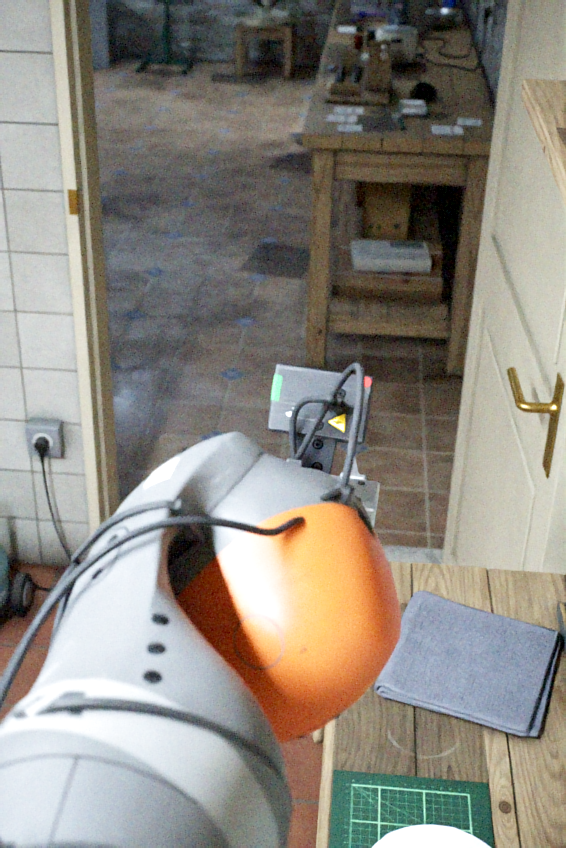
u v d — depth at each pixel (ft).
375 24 17.230
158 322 14.274
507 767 4.235
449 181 12.083
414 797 4.090
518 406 5.347
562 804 4.086
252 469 1.982
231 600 1.859
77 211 8.132
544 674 4.589
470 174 11.943
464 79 14.121
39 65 7.660
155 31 27.322
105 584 1.718
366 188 14.846
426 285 13.432
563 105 3.846
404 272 13.778
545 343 5.834
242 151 20.918
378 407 12.432
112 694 1.469
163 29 26.413
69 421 9.069
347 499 1.998
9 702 8.374
